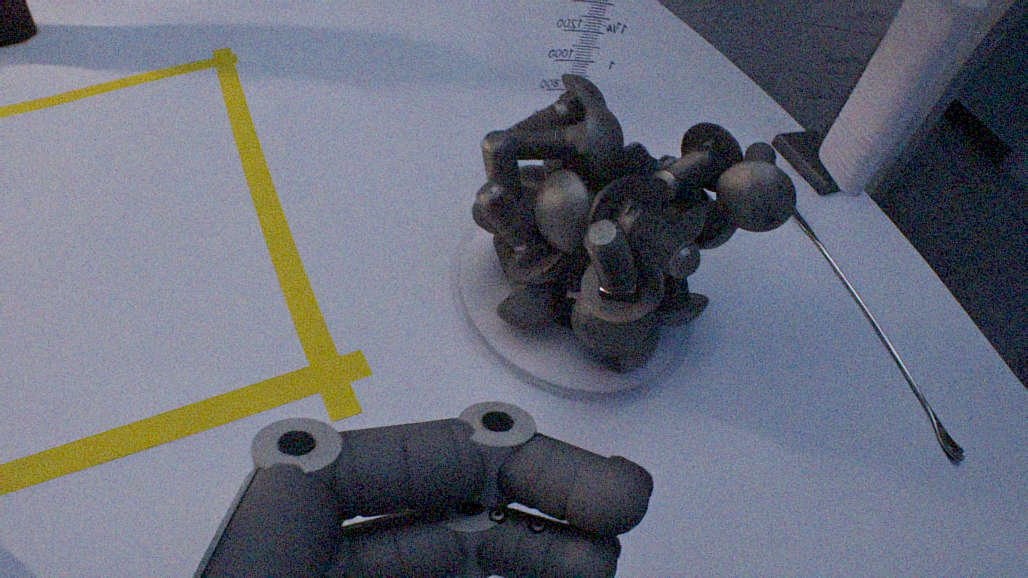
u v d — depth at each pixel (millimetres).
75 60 340
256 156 315
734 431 274
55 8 377
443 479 104
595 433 258
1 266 234
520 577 107
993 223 2168
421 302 281
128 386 220
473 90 396
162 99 331
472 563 112
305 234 290
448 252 303
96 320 233
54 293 235
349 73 381
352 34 413
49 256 245
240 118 332
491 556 108
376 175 326
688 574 226
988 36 1192
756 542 240
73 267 246
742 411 282
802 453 274
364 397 245
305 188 309
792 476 265
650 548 230
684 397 280
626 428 263
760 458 268
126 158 295
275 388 238
